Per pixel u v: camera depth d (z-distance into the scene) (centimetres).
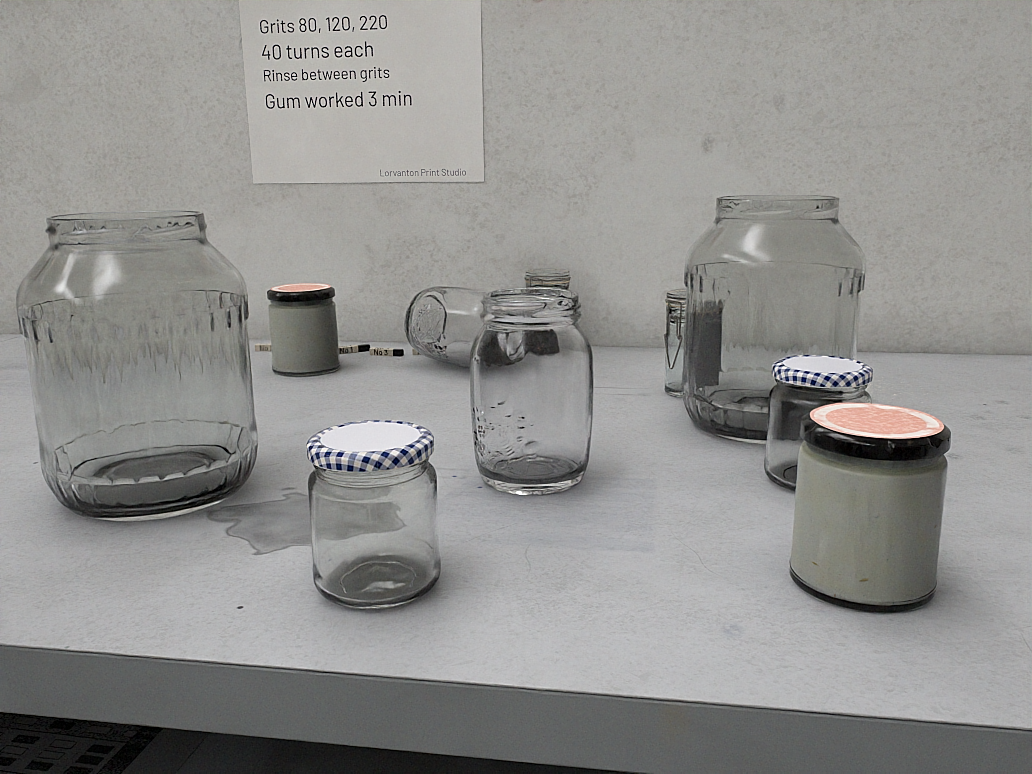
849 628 44.5
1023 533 55.3
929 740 37.5
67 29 113.3
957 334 104.8
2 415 84.3
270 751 80.0
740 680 40.2
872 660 41.6
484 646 43.2
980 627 44.4
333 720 42.1
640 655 42.3
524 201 109.2
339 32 107.8
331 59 108.8
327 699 41.8
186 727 43.5
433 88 107.6
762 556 52.6
